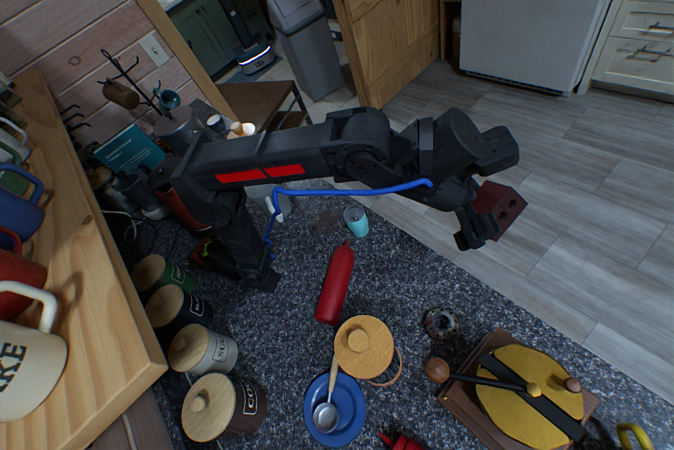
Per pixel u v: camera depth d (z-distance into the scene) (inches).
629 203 58.60
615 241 55.77
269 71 134.54
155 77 55.04
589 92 75.63
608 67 68.70
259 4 150.30
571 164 66.65
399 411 21.62
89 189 19.81
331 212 33.44
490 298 23.81
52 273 15.00
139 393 10.91
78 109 50.36
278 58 138.40
